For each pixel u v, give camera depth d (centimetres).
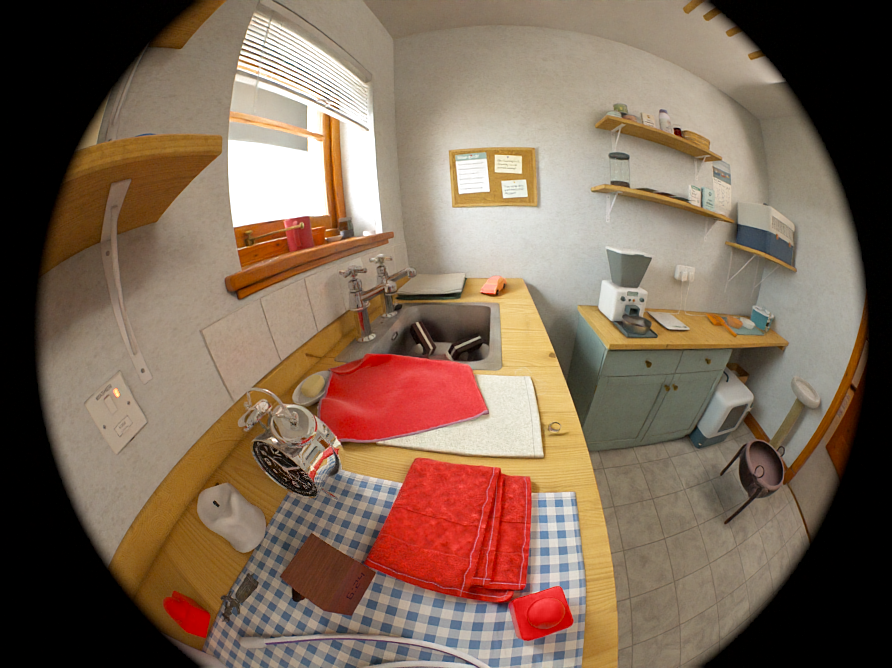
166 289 19.9
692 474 81.5
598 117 77.4
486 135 93.9
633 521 73.8
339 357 59.5
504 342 62.1
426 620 12.4
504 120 88.7
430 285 105.9
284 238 63.0
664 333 86.6
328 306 64.4
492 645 9.5
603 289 107.1
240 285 33.0
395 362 54.8
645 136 71.8
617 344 83.2
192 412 24.1
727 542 34.1
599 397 98.6
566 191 99.6
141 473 10.9
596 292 118.5
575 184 97.0
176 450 19.2
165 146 5.7
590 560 16.1
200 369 26.9
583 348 116.0
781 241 43.1
